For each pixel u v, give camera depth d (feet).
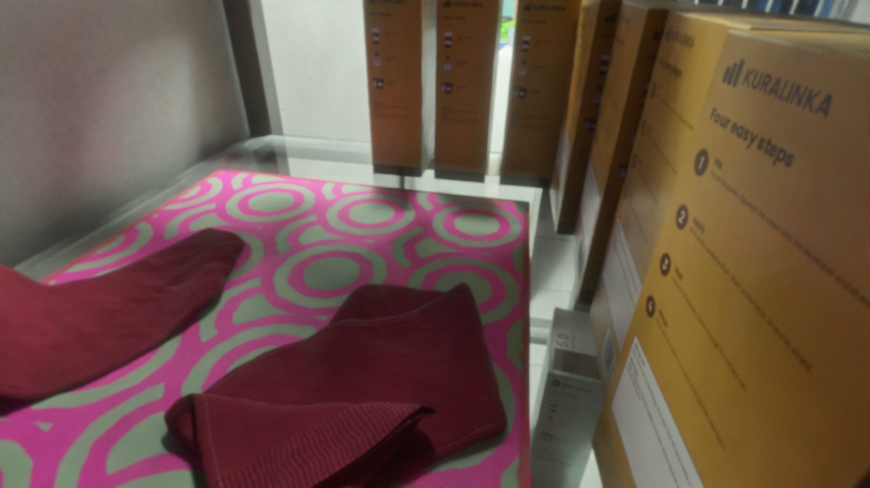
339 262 0.978
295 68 2.186
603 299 0.759
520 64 1.189
